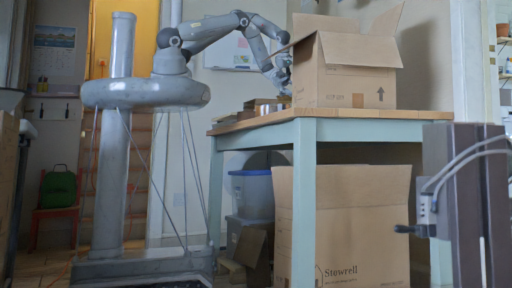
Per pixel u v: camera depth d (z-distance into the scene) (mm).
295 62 2487
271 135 2464
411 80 2762
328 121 2171
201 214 4063
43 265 3811
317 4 3964
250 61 4370
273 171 2470
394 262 2340
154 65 2521
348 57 2217
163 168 3982
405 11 2856
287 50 2866
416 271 2591
